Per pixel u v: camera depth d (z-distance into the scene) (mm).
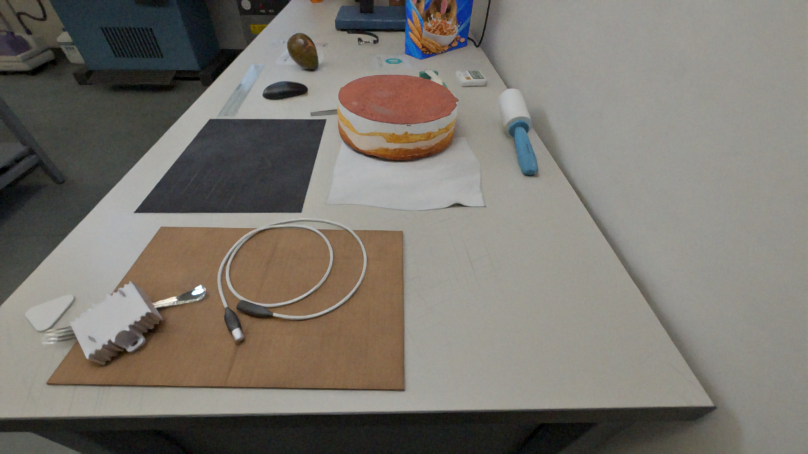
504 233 481
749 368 309
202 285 404
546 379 334
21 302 388
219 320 371
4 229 1572
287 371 332
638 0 443
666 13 399
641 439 440
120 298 353
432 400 318
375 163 603
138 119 2369
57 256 438
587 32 556
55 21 3071
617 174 484
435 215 506
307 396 319
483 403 317
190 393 319
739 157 317
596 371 340
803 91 268
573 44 597
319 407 312
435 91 668
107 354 333
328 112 735
